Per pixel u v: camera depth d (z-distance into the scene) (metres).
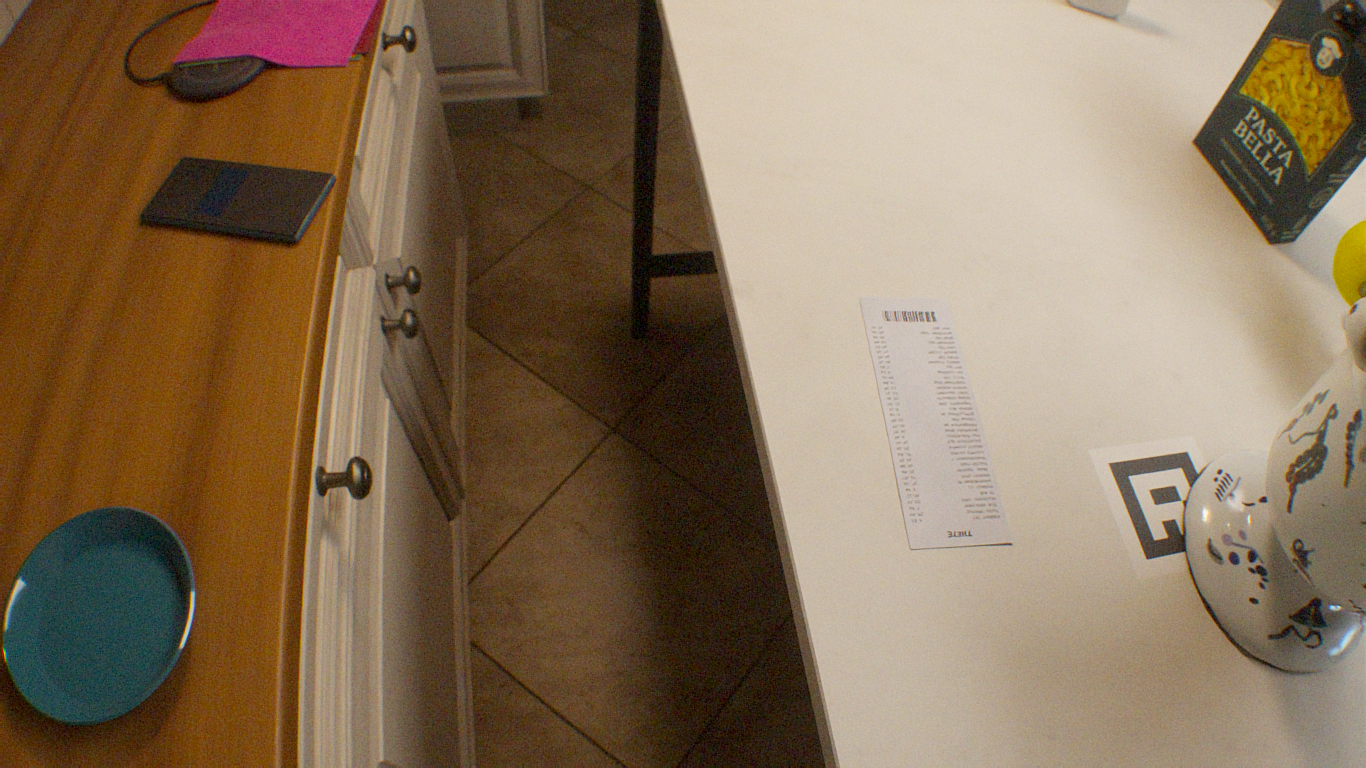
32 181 0.573
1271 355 0.558
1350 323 0.301
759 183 0.592
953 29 0.740
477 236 1.697
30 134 0.604
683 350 1.588
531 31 1.657
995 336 0.537
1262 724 0.406
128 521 0.417
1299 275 0.612
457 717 0.994
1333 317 0.591
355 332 0.707
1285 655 0.418
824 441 0.481
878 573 0.440
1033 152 0.649
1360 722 0.408
